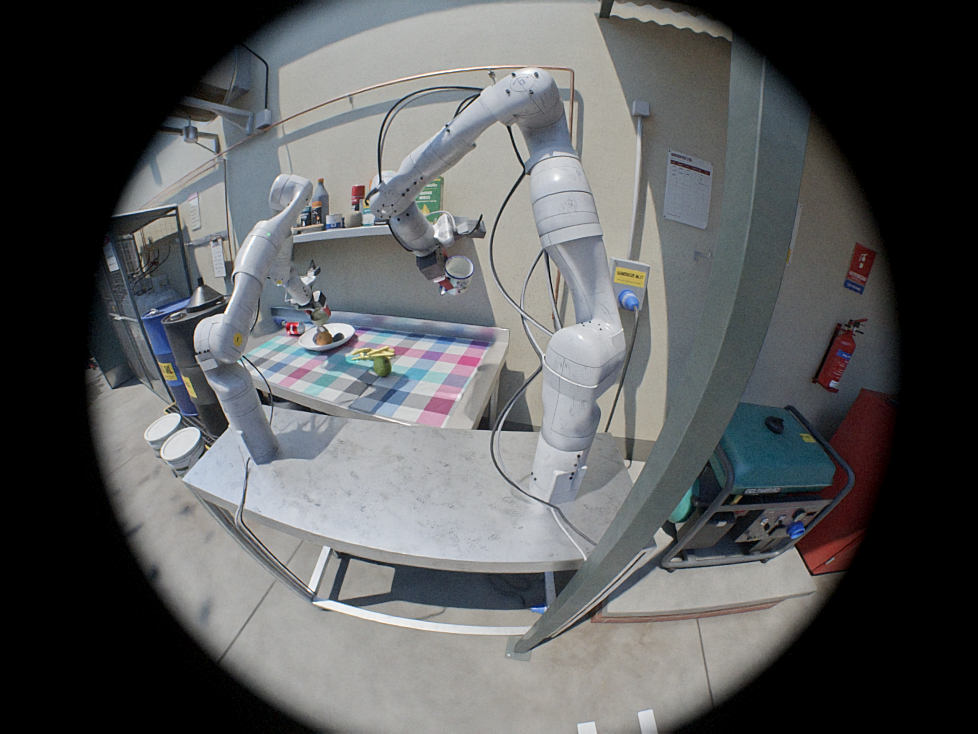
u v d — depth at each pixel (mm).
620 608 709
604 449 633
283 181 489
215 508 433
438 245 662
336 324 1232
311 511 419
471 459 594
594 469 577
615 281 1005
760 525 643
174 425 1130
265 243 448
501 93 301
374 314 1313
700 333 183
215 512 430
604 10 513
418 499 489
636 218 933
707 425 180
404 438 634
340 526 407
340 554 1063
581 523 456
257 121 916
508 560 391
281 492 437
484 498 505
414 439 634
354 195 1040
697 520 740
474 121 336
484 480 545
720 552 830
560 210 337
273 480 457
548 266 431
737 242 130
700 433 184
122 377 1804
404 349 1125
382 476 527
